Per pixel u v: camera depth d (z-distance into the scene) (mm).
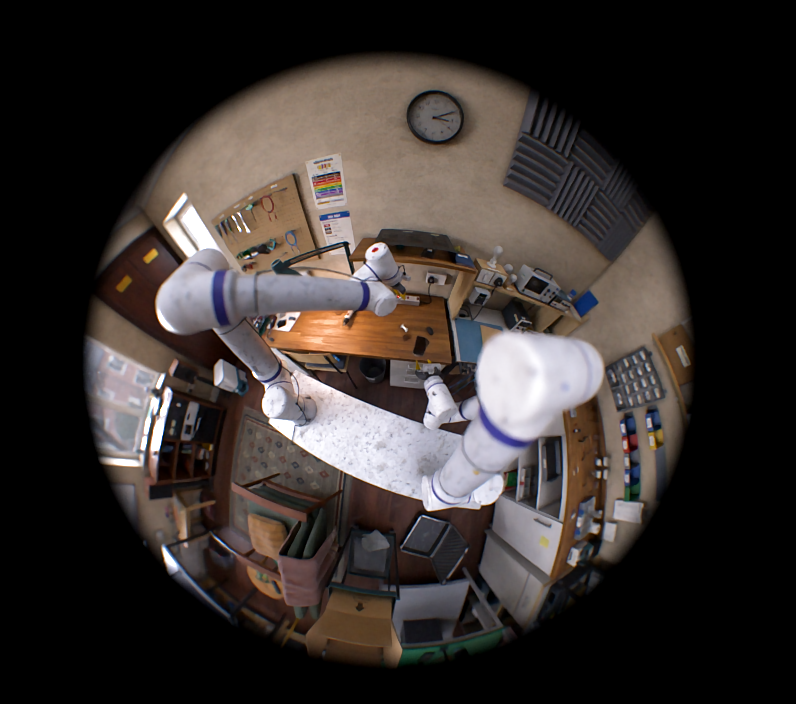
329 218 640
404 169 391
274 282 244
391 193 513
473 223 584
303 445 703
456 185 421
